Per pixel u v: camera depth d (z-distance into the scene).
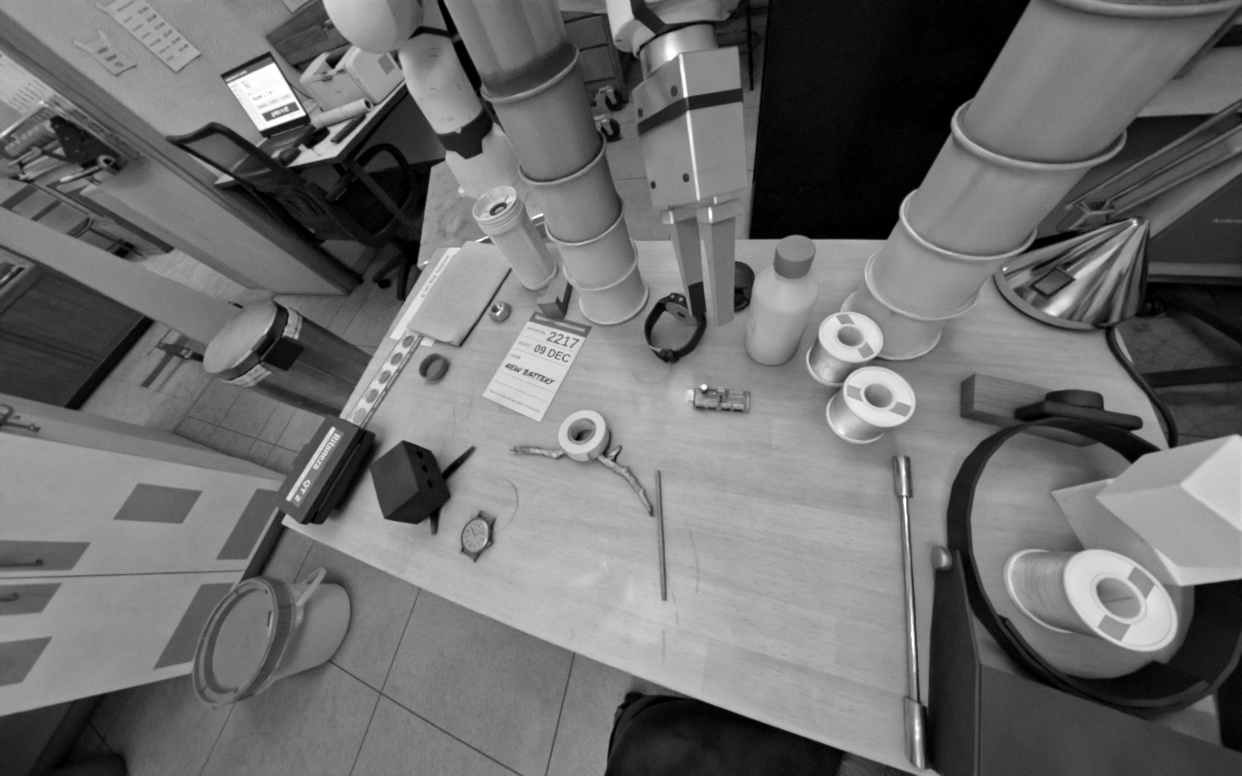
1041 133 0.167
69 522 0.830
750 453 0.344
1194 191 0.678
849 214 0.947
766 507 0.318
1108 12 0.127
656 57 0.214
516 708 0.900
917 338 0.319
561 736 0.848
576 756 0.822
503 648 0.976
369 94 1.239
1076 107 0.153
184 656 1.057
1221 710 0.189
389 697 0.985
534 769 0.829
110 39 1.105
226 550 1.150
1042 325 0.326
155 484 0.977
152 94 1.216
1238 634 0.185
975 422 0.304
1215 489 0.170
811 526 0.302
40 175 1.273
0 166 1.181
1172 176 0.670
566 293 0.492
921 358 0.343
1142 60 0.133
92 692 0.876
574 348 0.457
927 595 0.259
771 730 0.440
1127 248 0.271
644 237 1.609
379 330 1.794
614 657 0.293
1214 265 0.800
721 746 0.441
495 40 0.201
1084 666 0.218
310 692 1.043
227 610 0.978
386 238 1.456
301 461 0.427
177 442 1.539
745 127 1.819
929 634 0.248
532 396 0.439
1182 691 0.184
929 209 0.236
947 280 0.256
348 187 1.640
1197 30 0.123
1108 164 0.780
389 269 1.844
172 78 1.257
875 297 0.309
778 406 0.358
